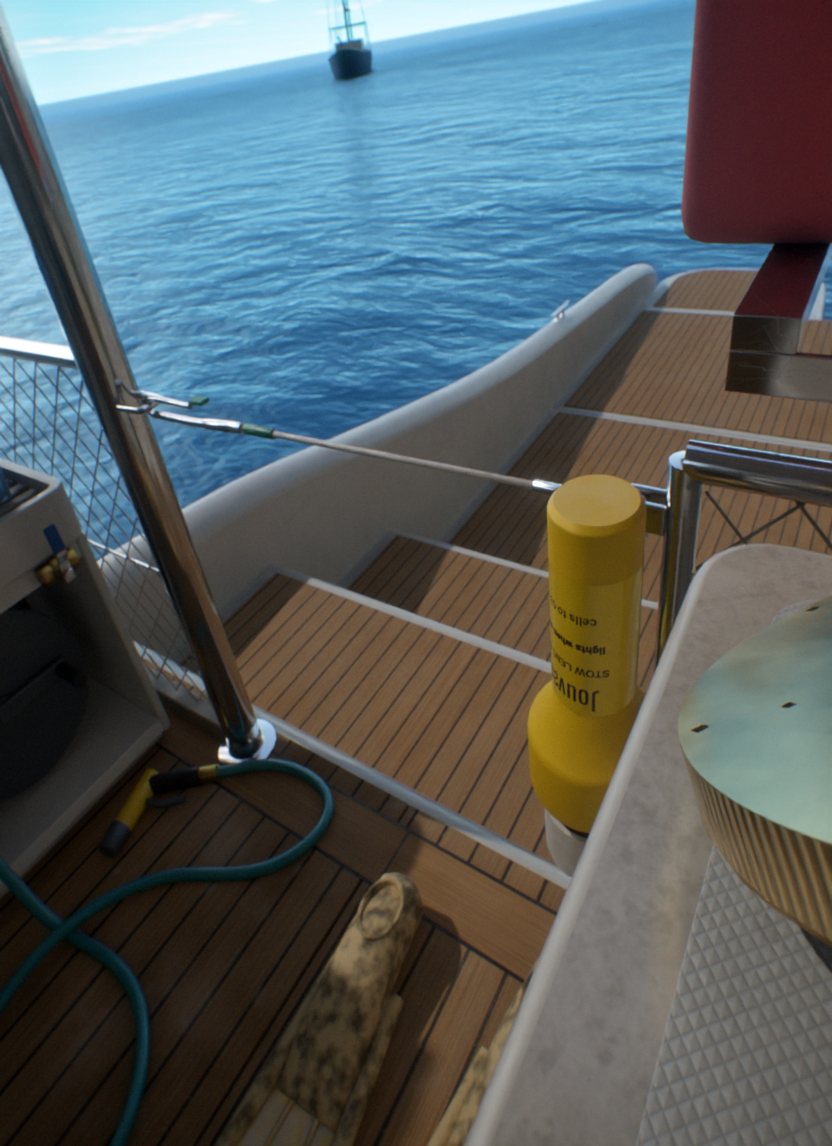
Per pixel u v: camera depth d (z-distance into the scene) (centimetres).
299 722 152.7
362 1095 71.8
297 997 82.6
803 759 16.5
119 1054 80.5
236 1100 75.1
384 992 77.4
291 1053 75.4
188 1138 73.0
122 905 95.5
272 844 99.8
